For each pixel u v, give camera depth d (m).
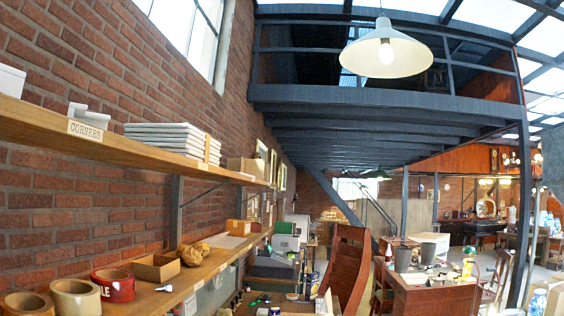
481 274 5.078
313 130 4.061
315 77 9.100
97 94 0.723
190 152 0.721
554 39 2.066
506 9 1.967
